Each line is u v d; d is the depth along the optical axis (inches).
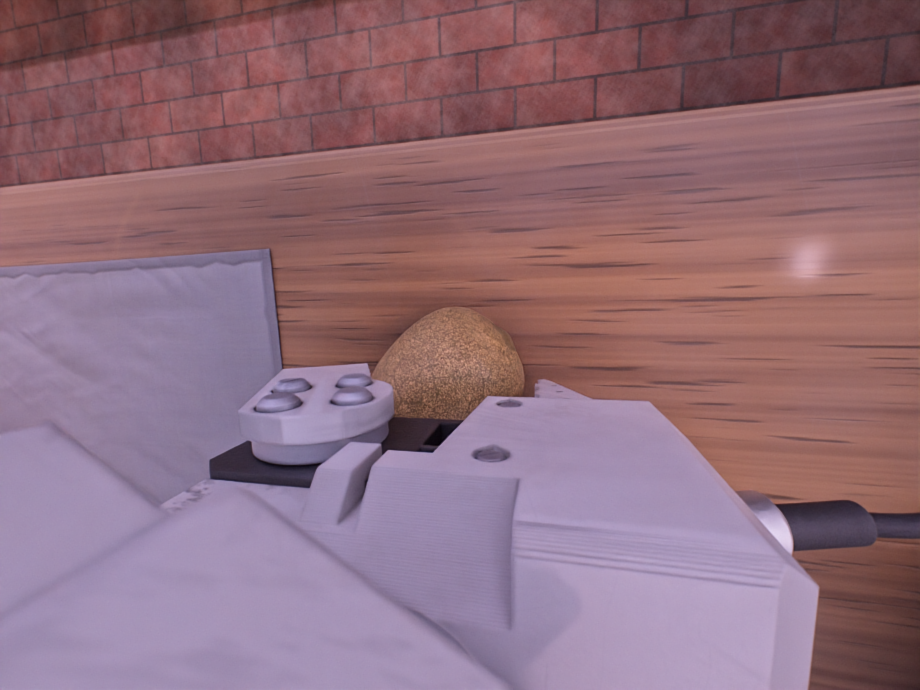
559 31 39.14
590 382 5.26
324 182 5.69
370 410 2.18
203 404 6.70
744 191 4.56
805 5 34.63
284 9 44.96
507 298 5.34
